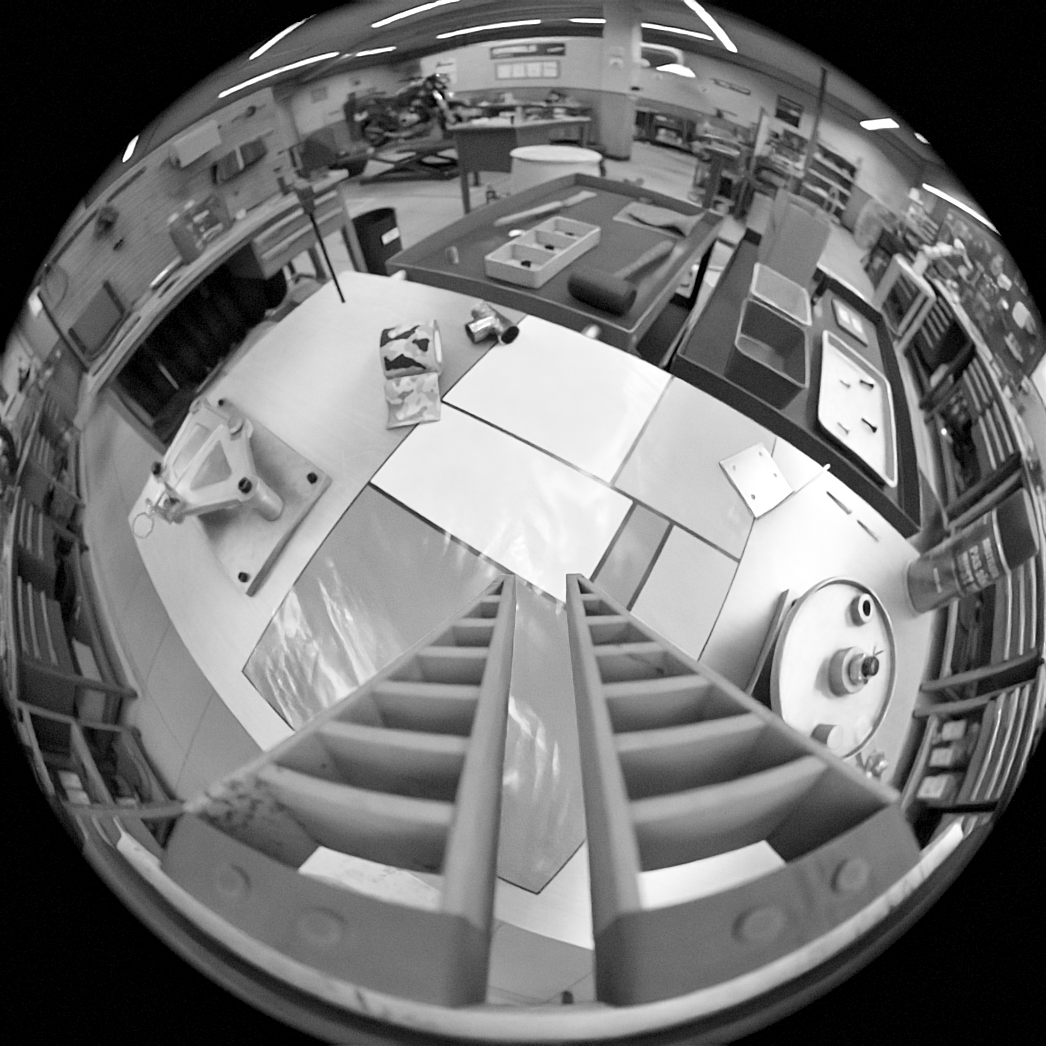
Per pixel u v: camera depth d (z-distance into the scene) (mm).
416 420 328
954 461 1214
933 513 886
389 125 2217
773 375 393
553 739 232
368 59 2413
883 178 1694
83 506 1353
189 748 906
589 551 282
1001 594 532
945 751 555
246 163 686
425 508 297
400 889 249
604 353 361
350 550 285
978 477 1137
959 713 719
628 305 491
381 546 286
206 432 332
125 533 1282
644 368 353
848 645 200
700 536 285
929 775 599
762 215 2054
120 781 595
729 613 262
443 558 282
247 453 268
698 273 871
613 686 54
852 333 537
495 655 64
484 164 1537
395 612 266
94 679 729
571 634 83
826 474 309
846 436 432
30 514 556
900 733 199
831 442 427
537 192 709
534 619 264
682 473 307
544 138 1431
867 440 432
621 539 286
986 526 136
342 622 263
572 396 338
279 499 287
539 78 2223
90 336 534
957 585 175
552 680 248
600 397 337
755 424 329
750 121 2690
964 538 170
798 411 446
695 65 1921
